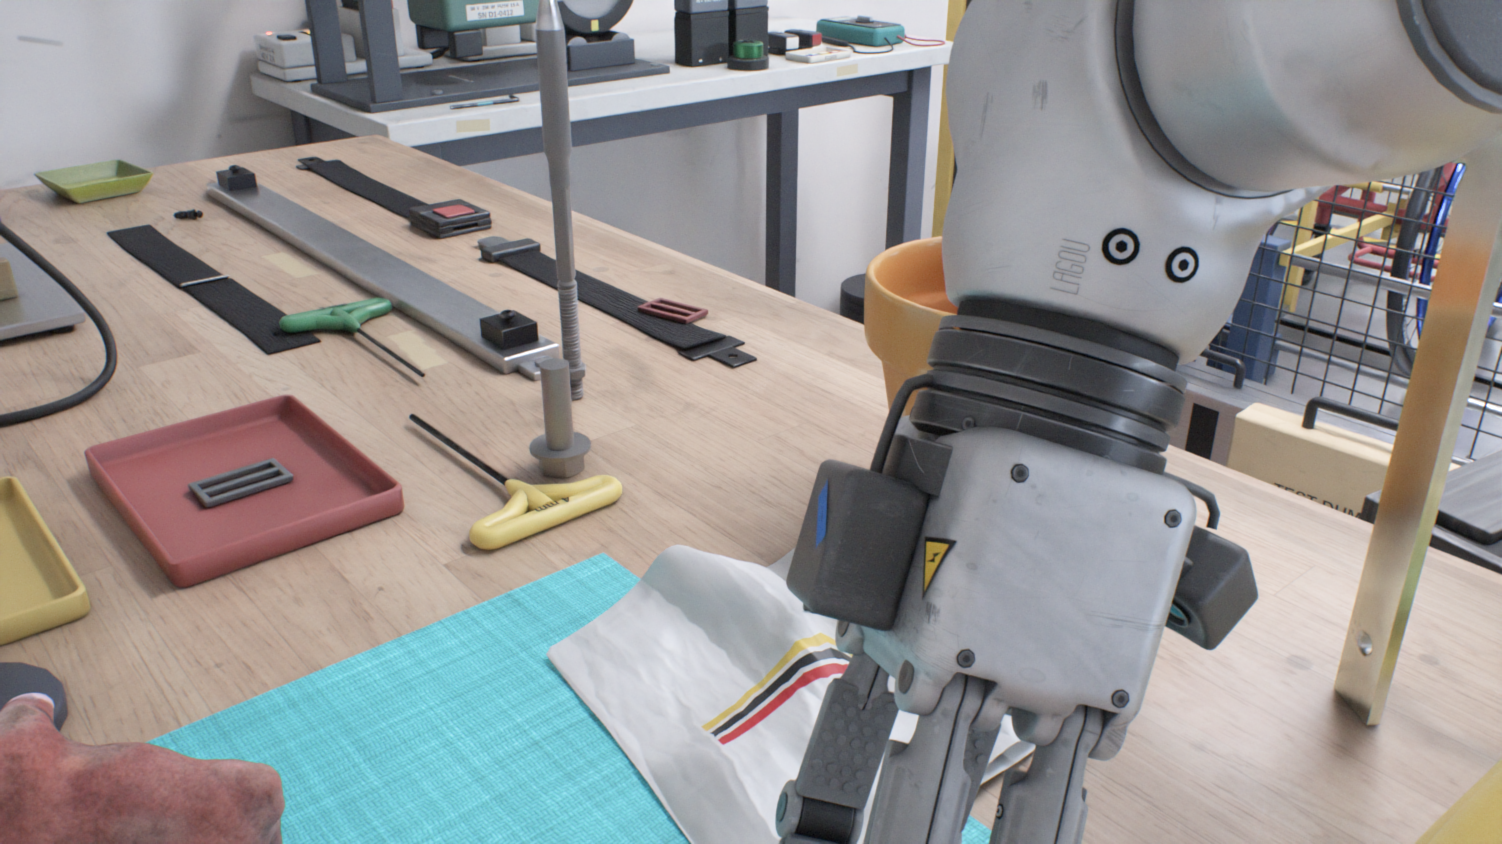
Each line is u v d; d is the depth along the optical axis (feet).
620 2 6.110
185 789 1.236
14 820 1.212
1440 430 1.443
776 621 1.674
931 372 0.982
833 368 2.718
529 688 1.674
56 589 1.883
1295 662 1.749
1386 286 6.565
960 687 0.874
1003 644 0.861
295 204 3.773
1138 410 0.907
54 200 3.944
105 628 1.807
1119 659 0.878
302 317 2.873
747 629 1.675
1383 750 1.579
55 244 3.516
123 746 1.250
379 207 3.891
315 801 1.475
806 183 8.976
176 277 3.239
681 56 6.374
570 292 2.451
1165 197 0.864
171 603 1.867
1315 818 1.468
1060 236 0.888
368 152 4.576
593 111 5.648
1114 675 0.878
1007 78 0.932
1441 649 1.779
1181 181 0.865
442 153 5.404
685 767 1.500
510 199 3.987
